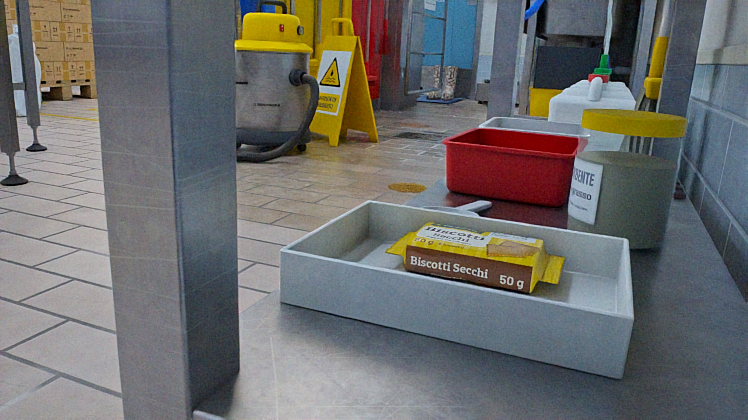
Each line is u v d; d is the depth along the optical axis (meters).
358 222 0.454
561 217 0.580
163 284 0.234
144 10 0.206
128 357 0.253
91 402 0.734
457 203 0.615
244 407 0.252
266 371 0.281
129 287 0.242
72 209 1.555
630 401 0.269
